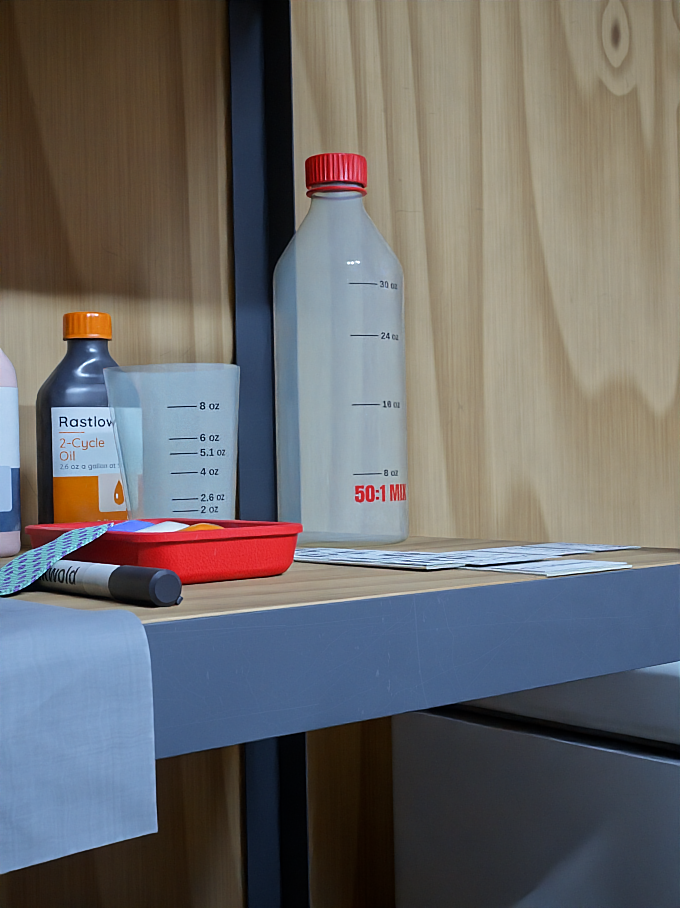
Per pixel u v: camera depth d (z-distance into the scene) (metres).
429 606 0.554
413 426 1.174
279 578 0.621
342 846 1.116
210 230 1.038
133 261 0.994
